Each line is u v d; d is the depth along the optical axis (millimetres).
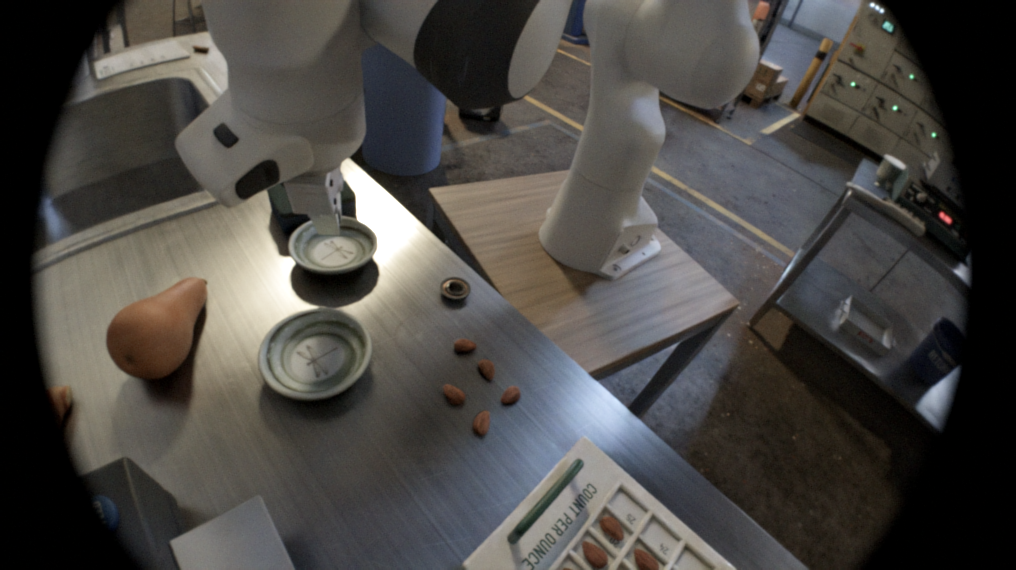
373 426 333
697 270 699
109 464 195
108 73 716
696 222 2491
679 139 3485
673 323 593
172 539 203
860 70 4364
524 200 759
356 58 258
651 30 416
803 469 1366
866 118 4518
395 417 342
